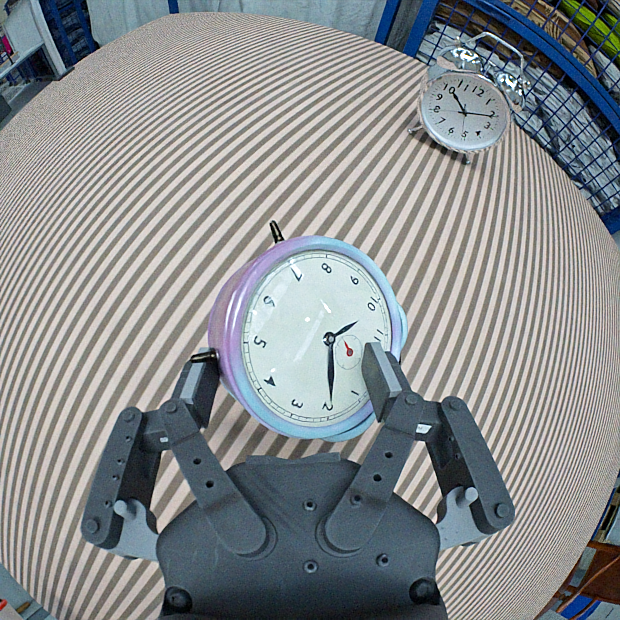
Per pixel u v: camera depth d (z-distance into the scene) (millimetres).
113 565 120
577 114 301
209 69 286
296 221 223
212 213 218
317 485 67
